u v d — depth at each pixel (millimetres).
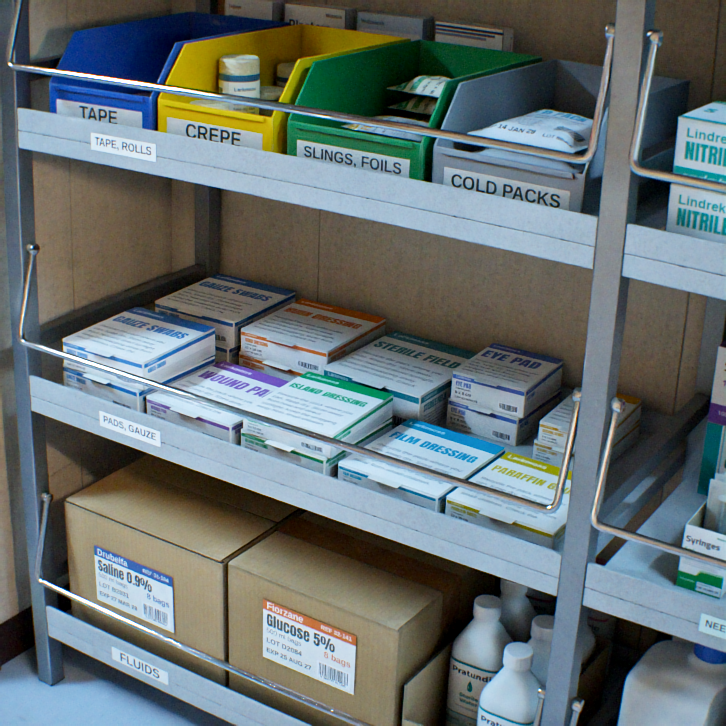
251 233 2155
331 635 1741
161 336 1890
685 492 1680
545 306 1898
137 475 2042
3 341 1970
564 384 1919
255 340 1938
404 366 1880
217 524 1912
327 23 1872
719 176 1280
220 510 1951
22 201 1785
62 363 2094
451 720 1805
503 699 1647
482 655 1744
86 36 1764
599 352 1365
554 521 1534
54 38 1906
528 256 1889
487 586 1884
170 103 1622
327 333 1940
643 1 1224
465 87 1464
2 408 2001
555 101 1666
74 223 2042
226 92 1691
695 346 1787
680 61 1677
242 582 1807
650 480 1709
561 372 1865
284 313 2011
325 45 1830
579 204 1364
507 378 1793
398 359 1903
